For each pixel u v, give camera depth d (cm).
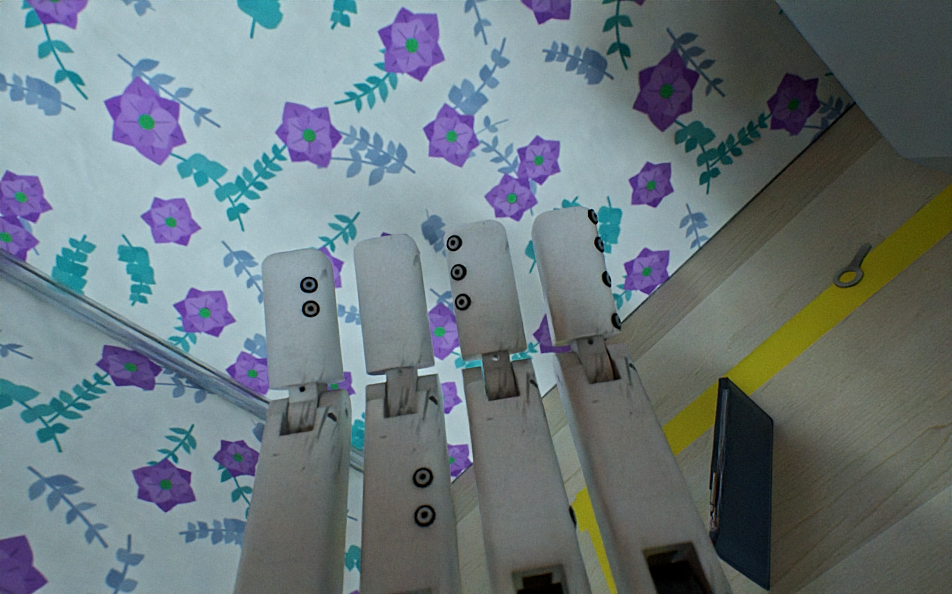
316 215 57.7
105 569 41.3
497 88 54.4
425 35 51.5
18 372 48.2
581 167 59.2
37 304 55.2
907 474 34.9
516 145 57.2
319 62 51.3
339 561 8.5
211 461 55.9
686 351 57.1
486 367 10.3
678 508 7.9
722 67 56.4
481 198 59.3
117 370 56.1
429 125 55.1
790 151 61.6
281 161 54.8
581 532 53.2
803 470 40.2
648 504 8.0
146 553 44.3
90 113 50.7
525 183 59.2
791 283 51.8
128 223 55.5
